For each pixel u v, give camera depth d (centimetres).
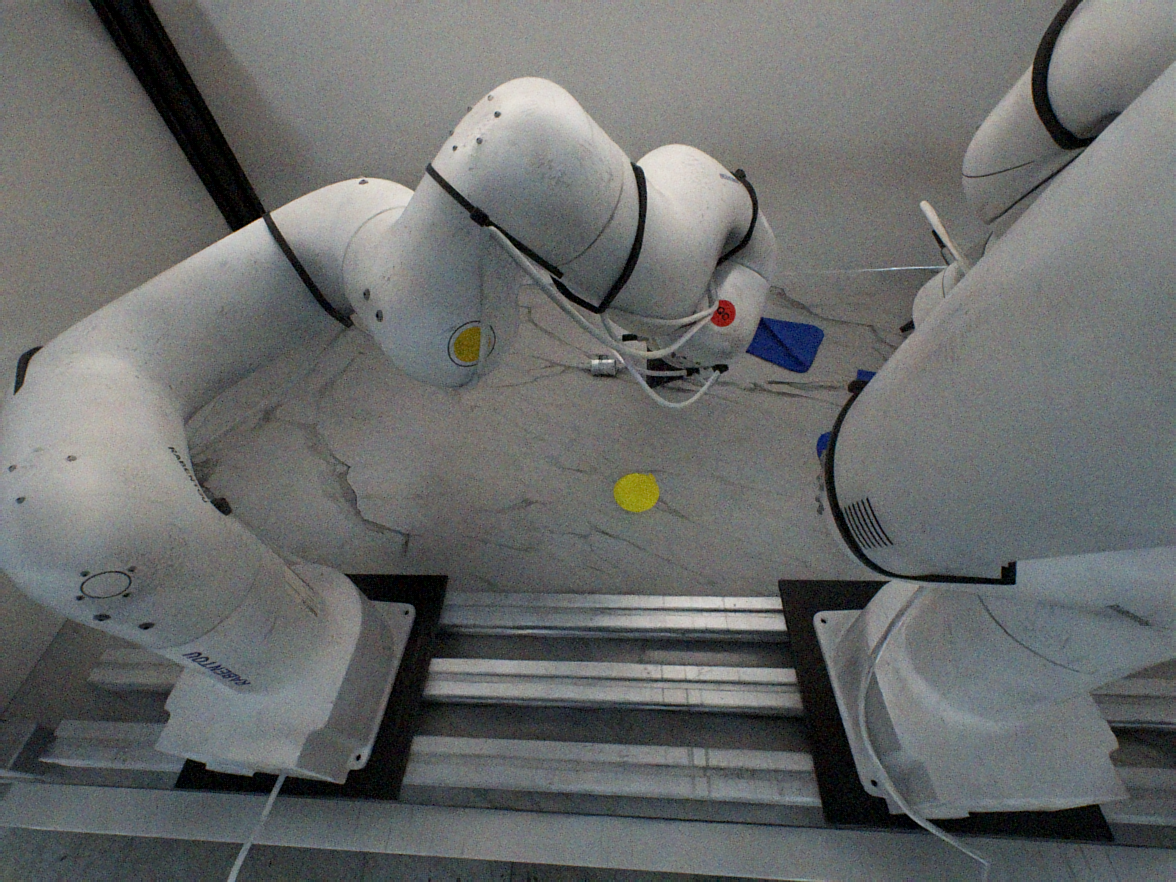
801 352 68.7
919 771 31.5
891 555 17.8
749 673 42.4
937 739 31.6
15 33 50.1
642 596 47.3
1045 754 30.7
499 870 94.6
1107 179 8.2
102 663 50.8
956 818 33.9
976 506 12.0
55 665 51.0
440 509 59.0
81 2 56.3
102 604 24.5
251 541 31.9
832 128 66.1
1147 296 7.3
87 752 42.8
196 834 41.4
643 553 53.4
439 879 94.5
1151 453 7.8
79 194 55.8
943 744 31.4
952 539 13.7
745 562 51.8
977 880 35.9
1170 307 7.0
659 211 30.5
